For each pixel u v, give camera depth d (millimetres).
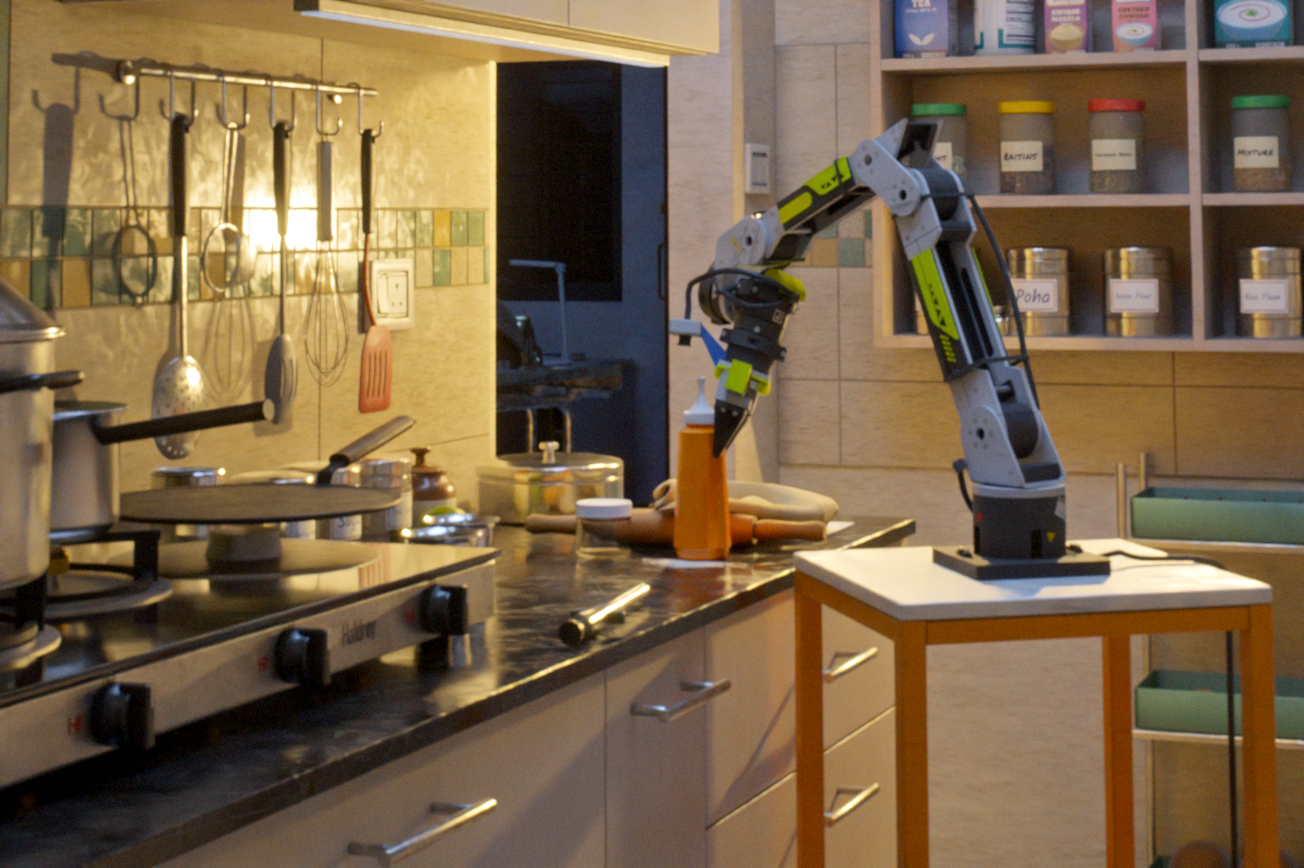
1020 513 2423
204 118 2671
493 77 3370
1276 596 4085
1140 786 4140
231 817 1588
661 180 8810
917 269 2548
